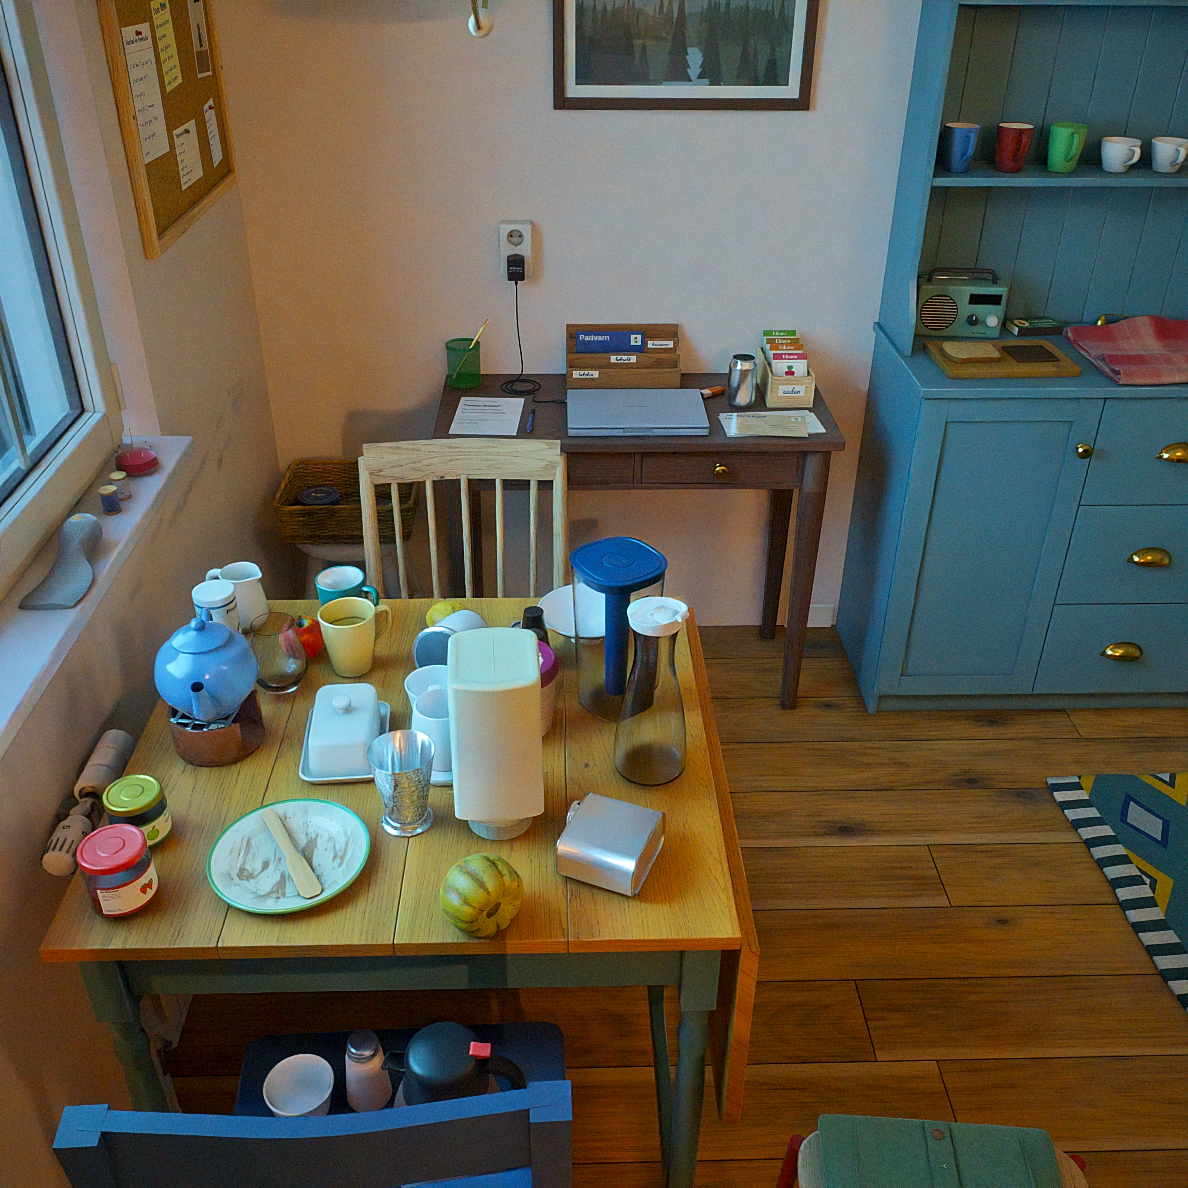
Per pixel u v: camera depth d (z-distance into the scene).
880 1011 2.168
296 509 2.674
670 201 2.676
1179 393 2.480
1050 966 2.262
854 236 2.730
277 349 2.829
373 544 2.270
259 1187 0.948
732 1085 1.488
